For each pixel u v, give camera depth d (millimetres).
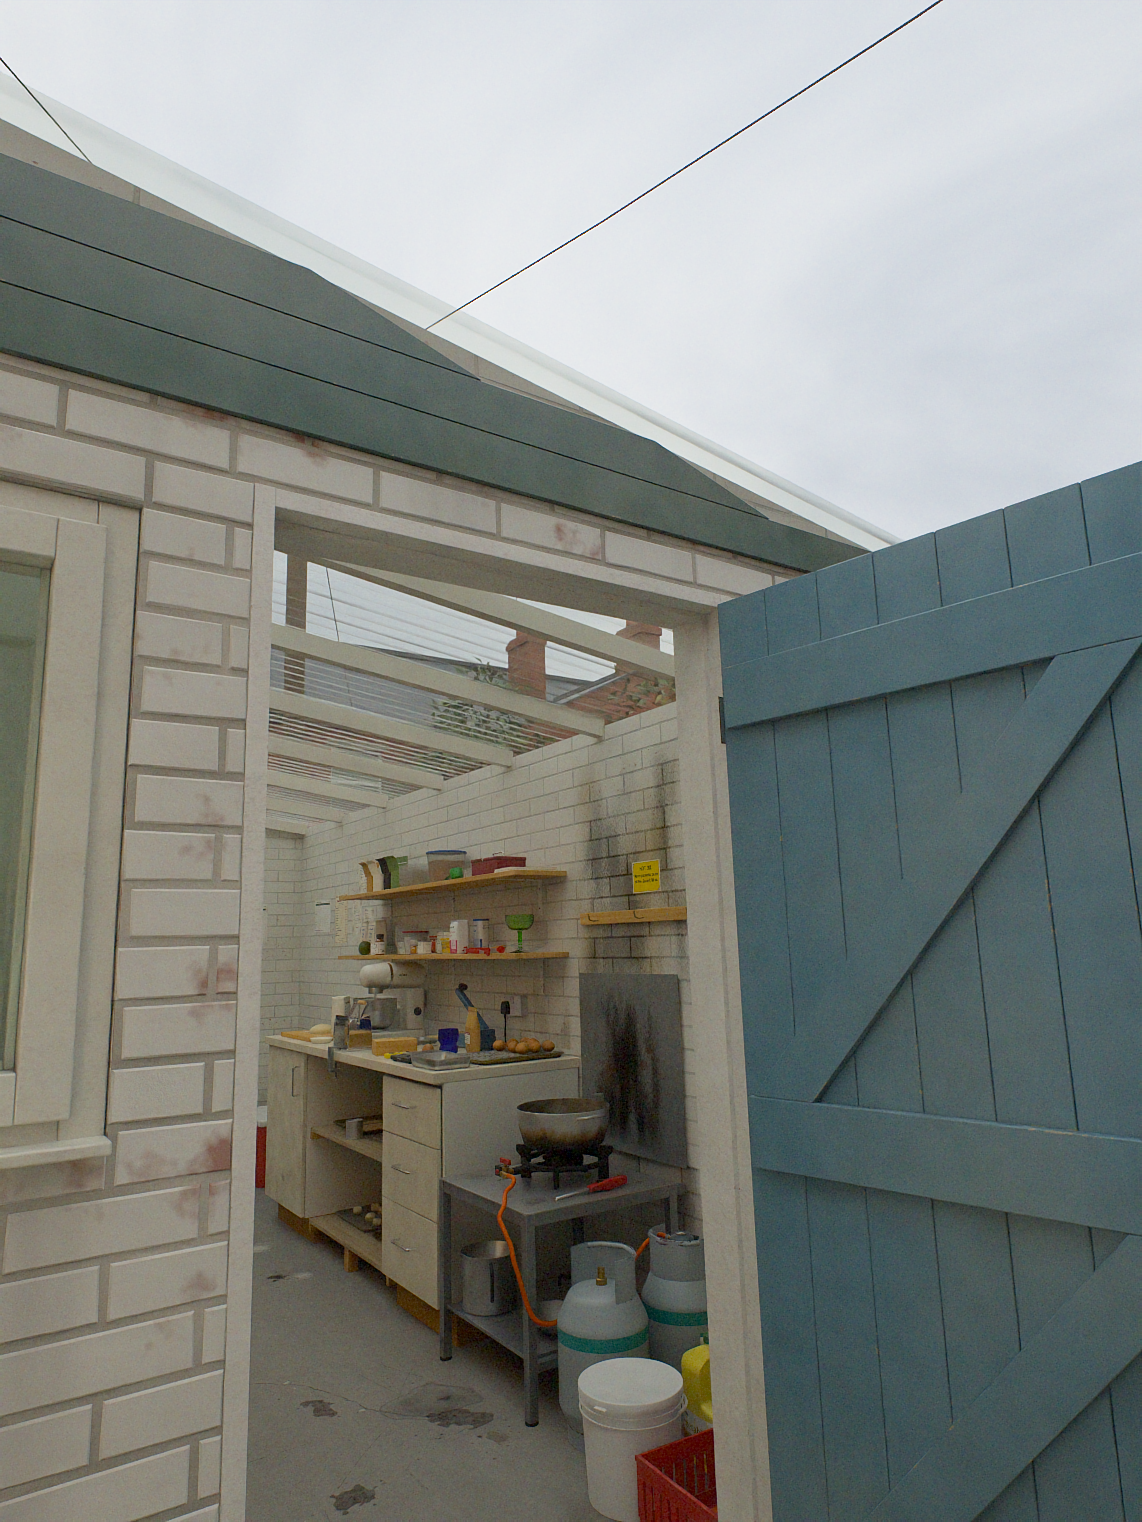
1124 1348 1231
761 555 1995
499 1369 3028
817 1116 1581
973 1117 1419
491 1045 3980
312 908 6315
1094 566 1358
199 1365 1178
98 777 1236
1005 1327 1356
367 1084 4632
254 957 1293
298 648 3058
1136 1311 1225
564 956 3747
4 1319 1075
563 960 3794
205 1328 1187
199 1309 1189
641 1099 3301
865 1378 1496
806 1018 1638
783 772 1725
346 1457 2530
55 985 1156
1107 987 1308
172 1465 1142
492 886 4319
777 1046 1674
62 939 1169
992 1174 1371
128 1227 1158
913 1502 1403
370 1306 3592
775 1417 1601
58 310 1283
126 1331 1138
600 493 1773
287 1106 4625
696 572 1897
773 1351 1617
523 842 4122
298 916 6495
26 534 1223
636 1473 2220
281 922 6425
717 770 1884
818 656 1674
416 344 1599
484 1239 3311
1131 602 1318
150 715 1275
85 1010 1183
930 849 1489
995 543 1487
